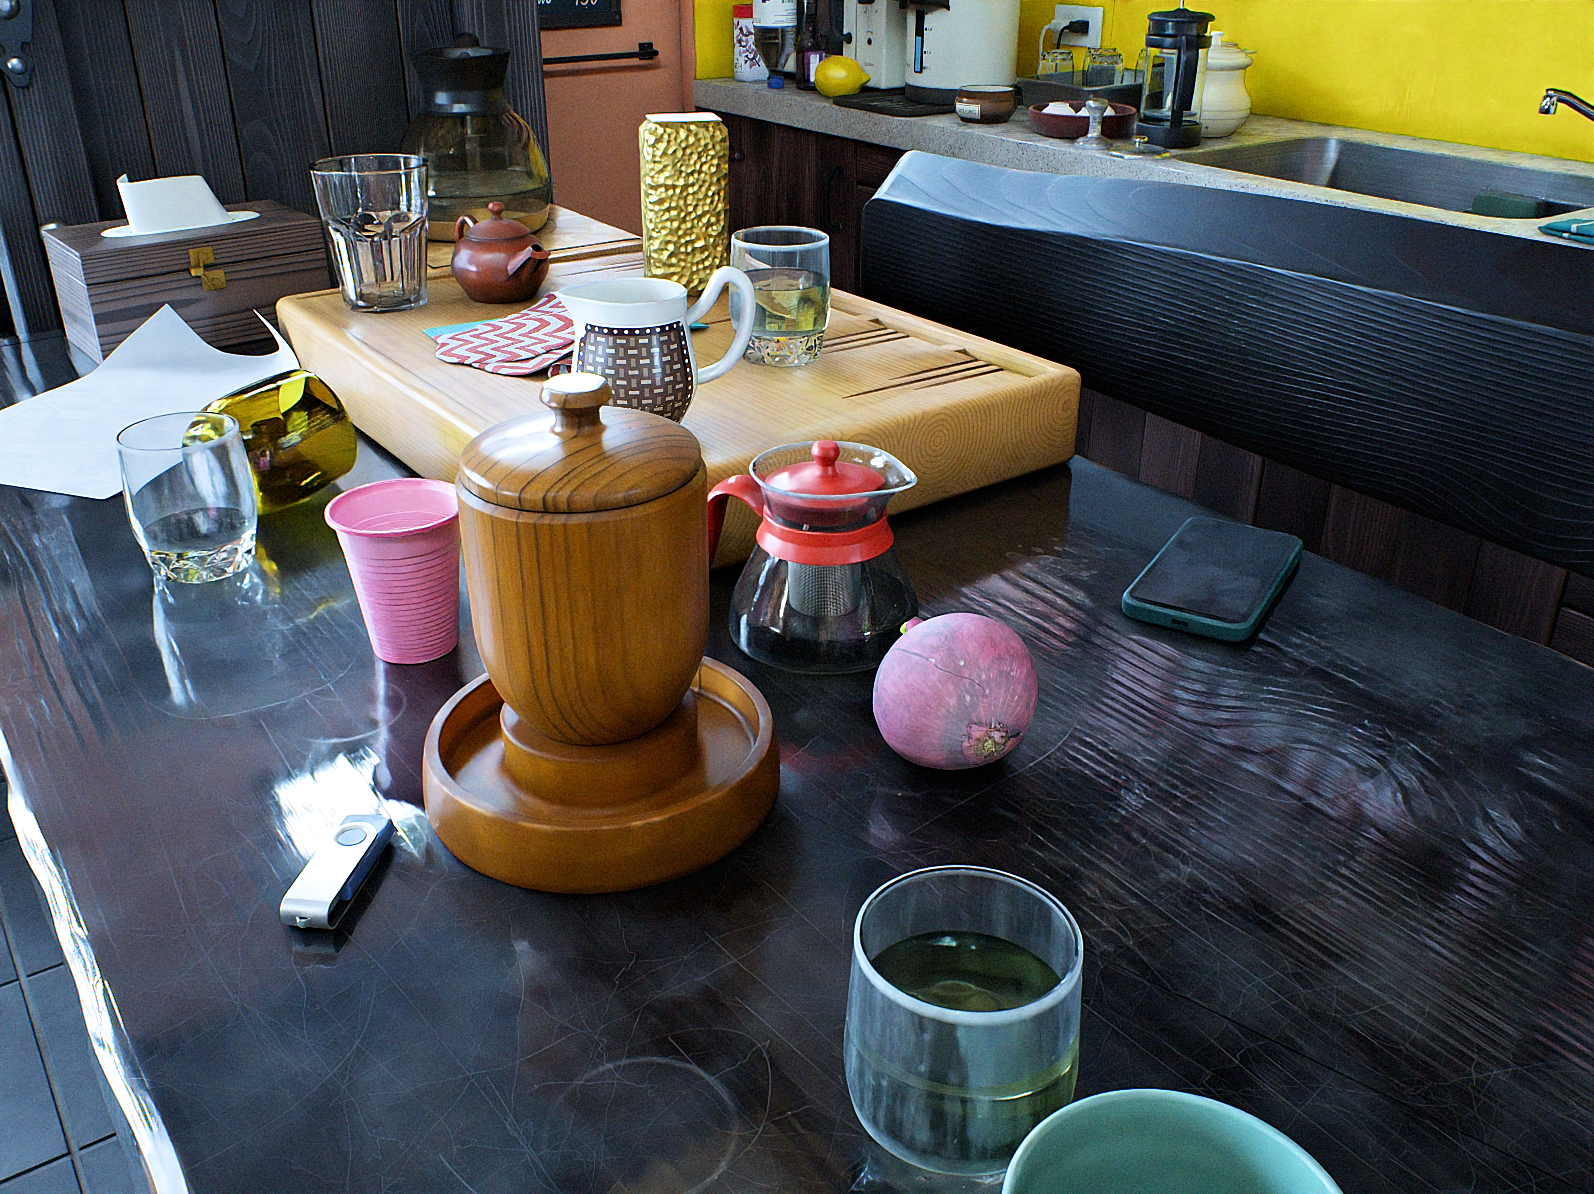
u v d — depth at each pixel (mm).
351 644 740
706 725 641
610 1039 485
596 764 568
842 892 556
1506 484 837
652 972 515
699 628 568
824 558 695
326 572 819
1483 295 828
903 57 2555
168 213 1200
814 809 606
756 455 802
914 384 931
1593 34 1891
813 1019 493
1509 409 823
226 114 1360
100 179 1317
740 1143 444
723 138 1086
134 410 1076
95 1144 1370
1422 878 562
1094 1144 369
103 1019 495
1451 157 1990
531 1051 480
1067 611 771
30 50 1220
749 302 805
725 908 547
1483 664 717
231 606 780
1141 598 761
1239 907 546
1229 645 736
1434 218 1602
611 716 557
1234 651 730
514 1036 486
